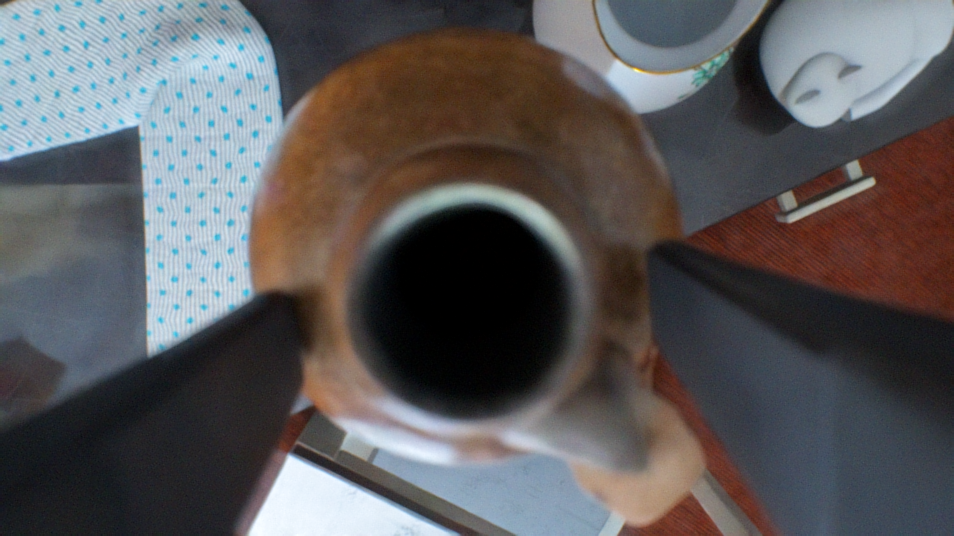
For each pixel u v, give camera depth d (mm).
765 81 366
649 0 354
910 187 1096
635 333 106
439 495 875
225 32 343
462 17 359
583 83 109
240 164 362
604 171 100
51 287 370
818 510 54
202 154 361
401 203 71
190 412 64
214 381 71
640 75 283
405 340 88
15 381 376
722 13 333
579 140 100
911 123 371
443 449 110
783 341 57
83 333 374
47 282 370
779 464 60
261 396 84
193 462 64
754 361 63
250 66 355
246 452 77
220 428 71
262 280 110
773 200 1093
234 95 358
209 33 340
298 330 104
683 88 298
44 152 362
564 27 290
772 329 59
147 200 363
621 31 253
